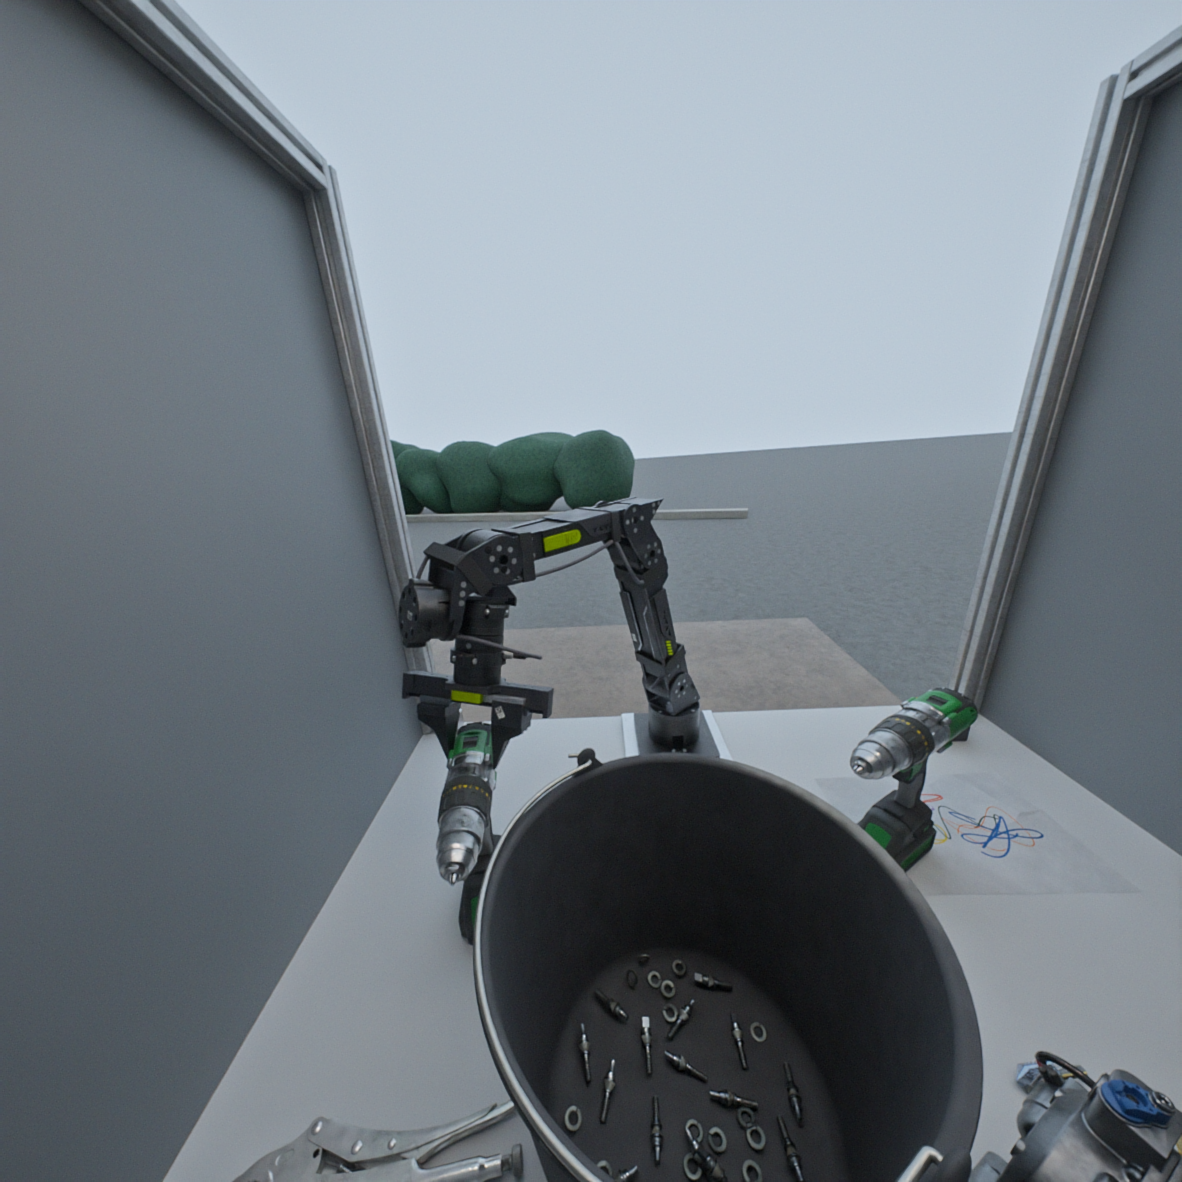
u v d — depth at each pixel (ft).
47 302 1.080
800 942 1.333
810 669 8.418
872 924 1.074
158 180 1.381
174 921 1.310
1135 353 1.981
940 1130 0.644
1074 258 2.088
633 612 2.353
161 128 1.400
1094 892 1.791
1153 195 1.890
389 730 2.656
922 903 0.936
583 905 1.469
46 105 1.099
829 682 7.947
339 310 2.265
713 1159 1.142
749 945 1.500
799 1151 1.189
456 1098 1.354
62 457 1.094
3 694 0.965
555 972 1.389
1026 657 2.568
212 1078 1.405
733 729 2.938
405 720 2.873
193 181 1.506
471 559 1.529
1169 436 1.879
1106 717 2.172
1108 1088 0.837
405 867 2.128
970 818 2.161
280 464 1.852
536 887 1.269
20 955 0.970
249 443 1.691
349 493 2.359
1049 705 2.449
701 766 1.400
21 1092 0.960
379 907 1.947
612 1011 1.475
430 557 1.675
